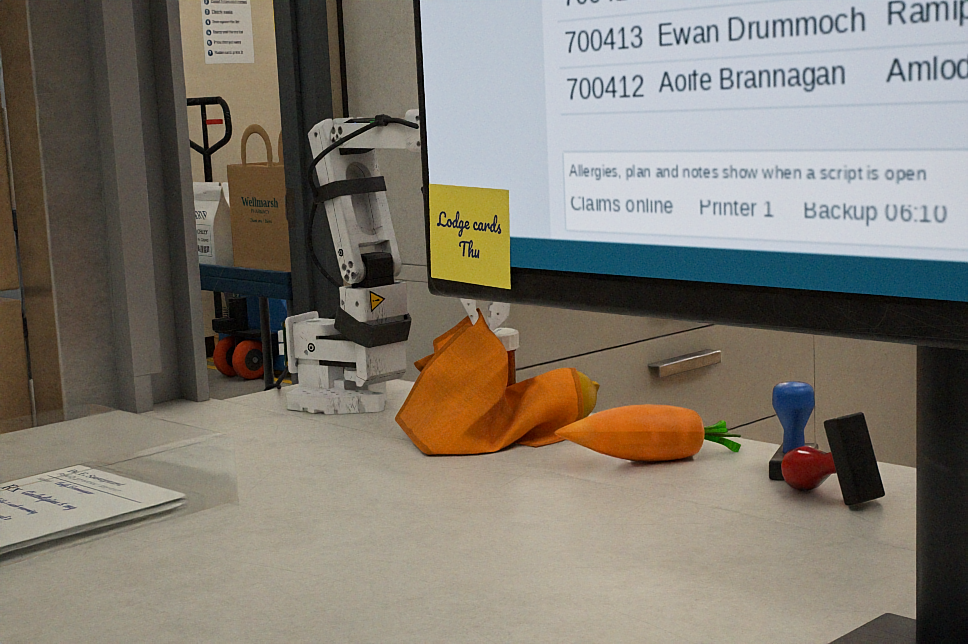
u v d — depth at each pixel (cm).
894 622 69.1
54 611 78.3
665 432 102.1
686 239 62.9
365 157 125.0
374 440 114.6
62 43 124.2
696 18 60.8
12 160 127.6
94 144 127.0
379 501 97.0
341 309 123.9
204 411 128.6
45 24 122.9
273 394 134.8
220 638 73.2
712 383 304.0
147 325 128.8
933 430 62.9
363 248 285.7
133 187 126.7
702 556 82.6
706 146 61.4
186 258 130.7
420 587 79.5
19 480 103.0
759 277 60.4
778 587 76.9
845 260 57.2
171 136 129.7
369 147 118.4
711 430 104.5
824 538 84.8
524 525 90.1
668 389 293.7
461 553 85.1
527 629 72.5
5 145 127.7
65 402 127.1
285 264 309.9
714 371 304.1
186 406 131.1
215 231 326.9
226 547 88.4
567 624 72.9
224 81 683.7
